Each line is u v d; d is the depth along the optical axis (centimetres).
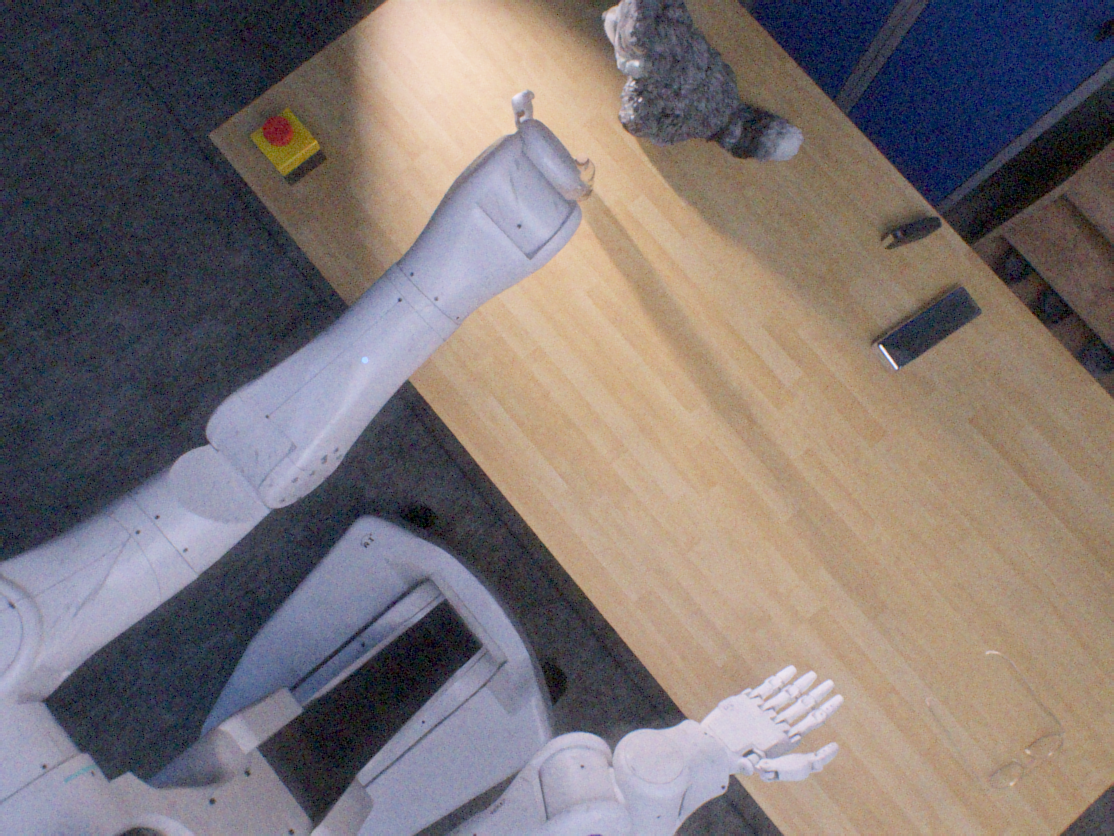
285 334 184.4
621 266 111.3
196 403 182.1
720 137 111.2
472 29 116.3
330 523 178.4
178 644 174.6
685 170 113.3
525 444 107.8
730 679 103.5
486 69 115.4
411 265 65.2
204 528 63.6
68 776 53.7
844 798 101.5
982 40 119.7
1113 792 170.9
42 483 179.4
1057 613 104.8
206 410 181.9
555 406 108.5
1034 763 102.2
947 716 103.0
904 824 101.1
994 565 105.7
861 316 110.4
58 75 193.3
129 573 60.3
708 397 108.7
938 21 124.0
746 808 170.2
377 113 114.4
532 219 64.9
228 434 65.4
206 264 186.7
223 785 72.6
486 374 109.1
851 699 103.2
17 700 54.9
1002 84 122.1
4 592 54.7
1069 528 106.4
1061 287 160.4
